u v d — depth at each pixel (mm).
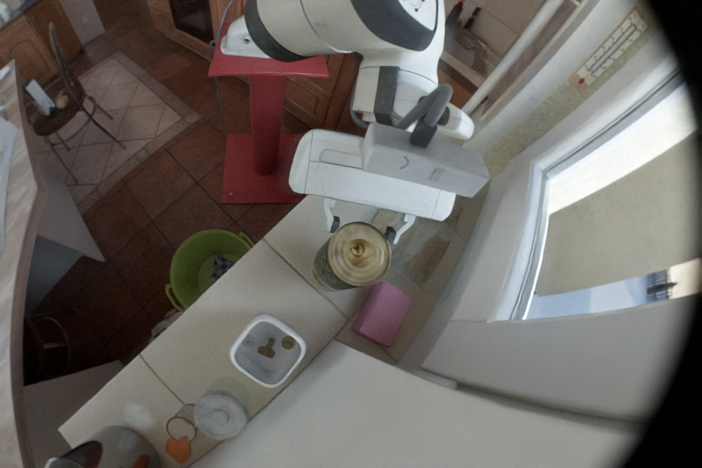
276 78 732
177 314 885
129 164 1338
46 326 935
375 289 357
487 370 152
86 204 1224
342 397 187
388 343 309
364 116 235
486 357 165
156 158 1364
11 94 544
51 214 845
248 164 1360
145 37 1905
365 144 150
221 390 251
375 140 133
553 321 117
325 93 1124
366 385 175
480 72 599
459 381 176
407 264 391
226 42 633
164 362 316
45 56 1361
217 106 1534
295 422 204
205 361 323
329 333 351
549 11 180
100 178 1292
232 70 593
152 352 320
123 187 1280
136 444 233
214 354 329
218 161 1373
